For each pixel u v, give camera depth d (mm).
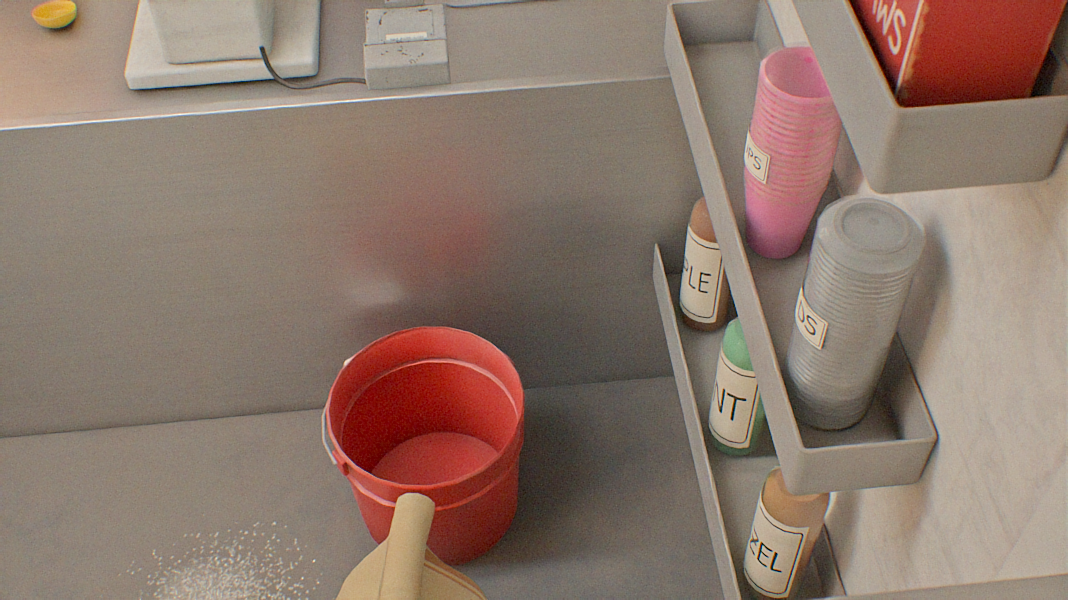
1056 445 766
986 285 849
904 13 694
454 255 1582
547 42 1596
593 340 1751
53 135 1362
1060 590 697
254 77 1536
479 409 1705
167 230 1494
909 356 1013
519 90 1380
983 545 894
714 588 1601
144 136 1376
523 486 1714
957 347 910
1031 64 703
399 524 1275
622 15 1633
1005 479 846
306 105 1366
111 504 1708
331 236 1532
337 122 1389
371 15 1460
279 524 1681
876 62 712
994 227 828
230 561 1643
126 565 1643
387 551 1280
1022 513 823
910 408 1008
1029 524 781
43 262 1515
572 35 1605
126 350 1663
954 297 907
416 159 1445
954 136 701
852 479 992
